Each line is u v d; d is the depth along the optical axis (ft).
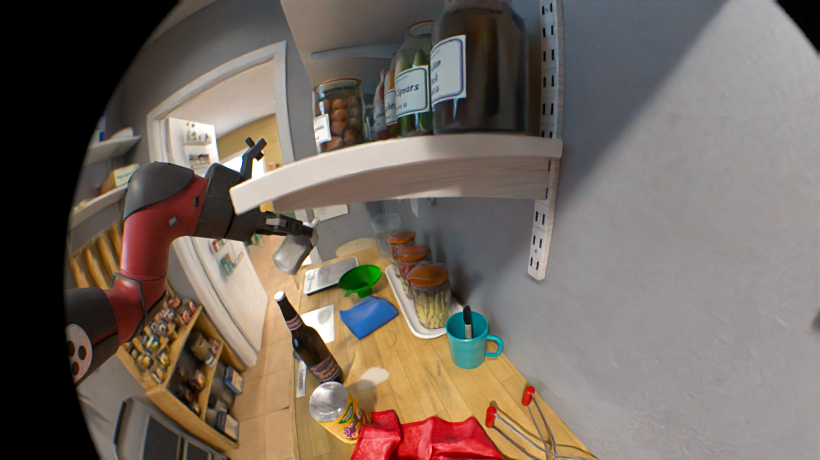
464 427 1.185
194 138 1.853
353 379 1.440
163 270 0.347
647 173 0.480
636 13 0.218
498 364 1.582
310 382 1.372
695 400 0.478
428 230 2.367
